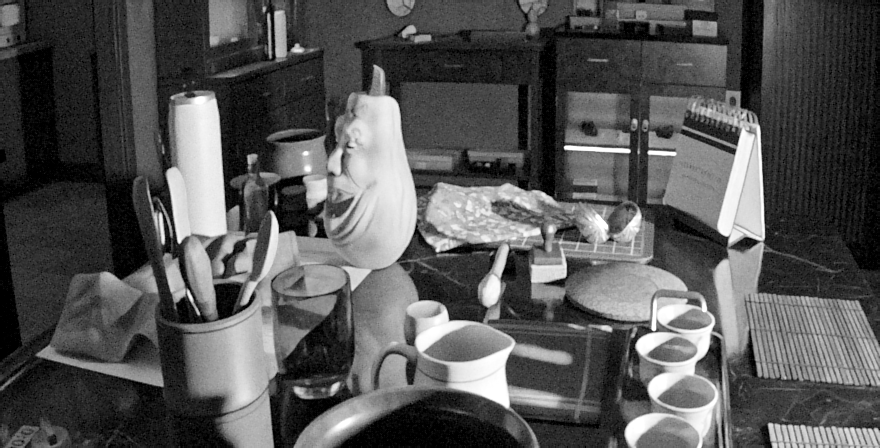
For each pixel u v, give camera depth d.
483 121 4.497
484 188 1.250
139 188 0.546
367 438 0.510
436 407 0.513
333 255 1.047
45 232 4.352
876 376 0.689
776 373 0.712
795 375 0.705
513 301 0.898
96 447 0.556
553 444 0.631
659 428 0.568
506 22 4.335
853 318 0.813
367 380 0.735
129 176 3.092
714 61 3.682
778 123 3.486
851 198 3.455
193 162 1.003
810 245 1.041
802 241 1.057
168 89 3.244
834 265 0.969
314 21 4.645
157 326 0.553
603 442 0.630
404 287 0.942
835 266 0.965
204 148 1.007
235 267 0.930
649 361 0.651
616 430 0.620
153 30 3.208
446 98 4.527
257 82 3.354
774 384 0.699
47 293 3.468
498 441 0.490
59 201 4.982
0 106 4.787
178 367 0.545
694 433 0.548
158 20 3.195
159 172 3.325
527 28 4.182
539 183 4.426
